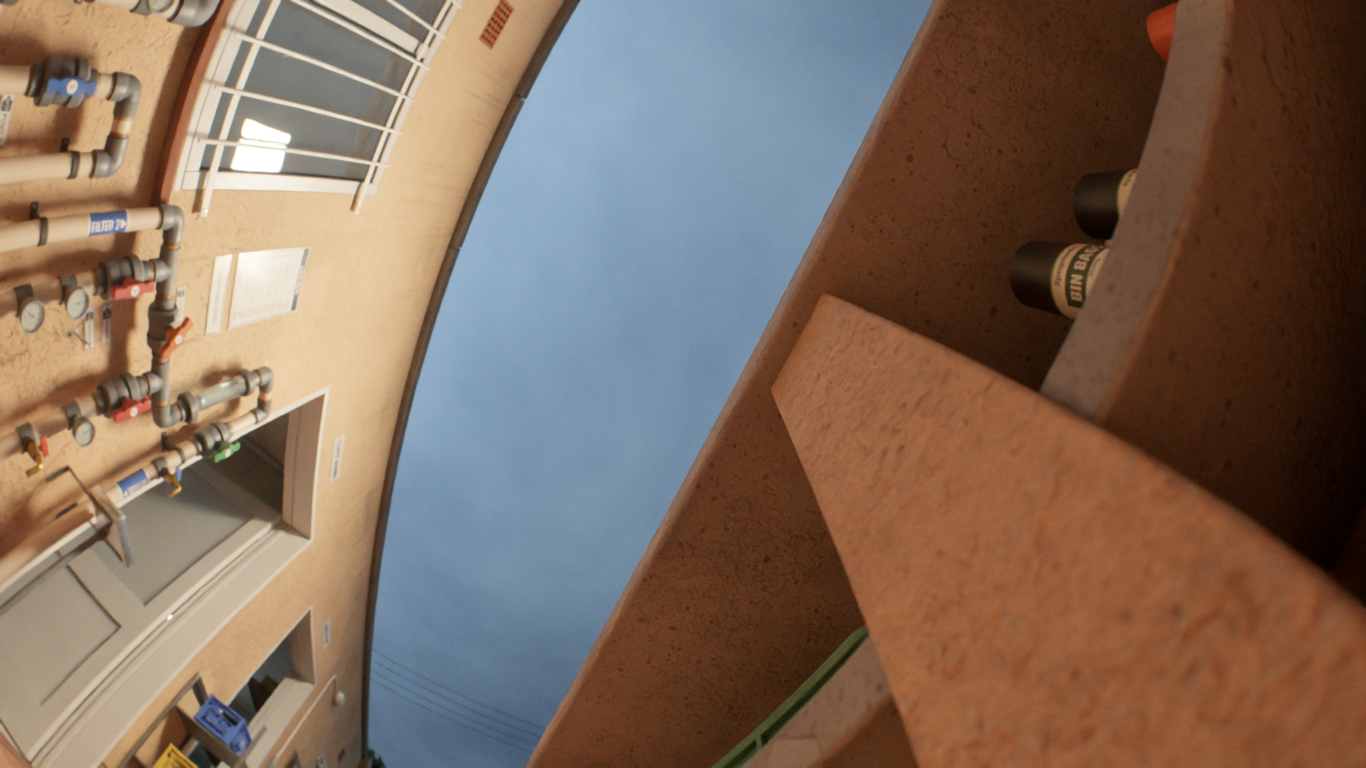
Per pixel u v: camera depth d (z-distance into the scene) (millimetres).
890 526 212
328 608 2572
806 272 500
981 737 108
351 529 2658
